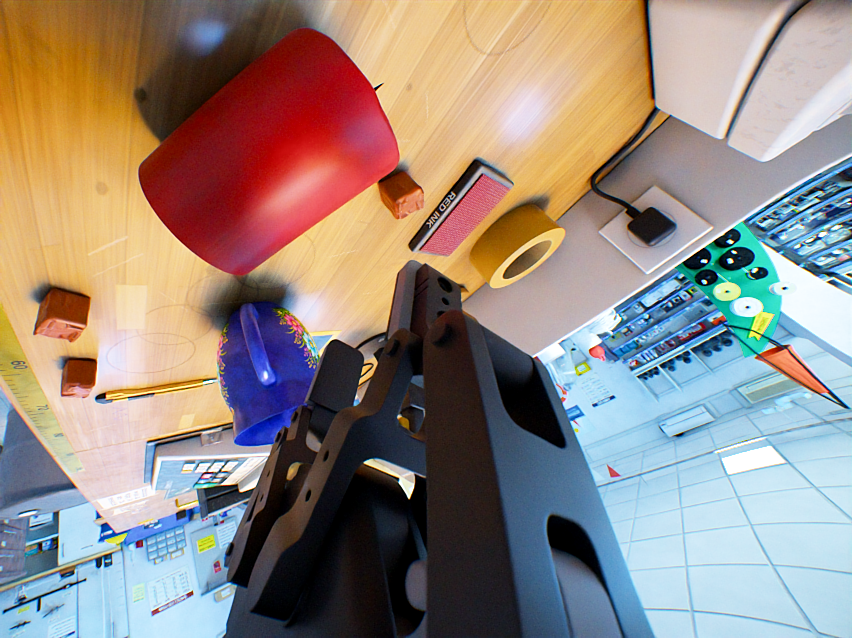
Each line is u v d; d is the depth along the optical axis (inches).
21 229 5.65
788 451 108.60
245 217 4.60
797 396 108.57
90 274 7.30
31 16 3.44
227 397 9.27
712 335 160.34
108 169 5.57
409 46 5.93
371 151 4.47
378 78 6.28
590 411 227.46
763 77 5.95
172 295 9.19
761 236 148.92
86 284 7.49
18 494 41.21
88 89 4.41
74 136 4.85
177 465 20.93
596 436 222.83
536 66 7.44
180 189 4.28
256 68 4.03
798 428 107.94
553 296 16.41
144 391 13.01
